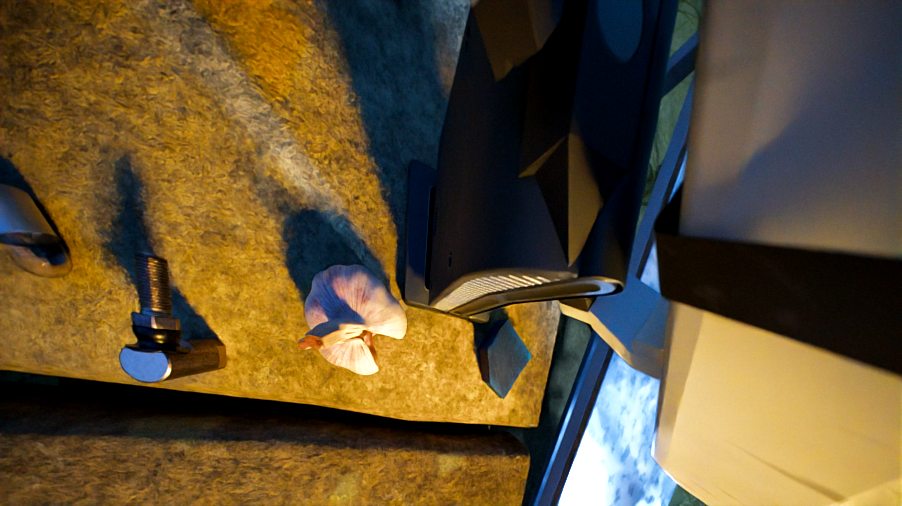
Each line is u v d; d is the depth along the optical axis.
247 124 0.121
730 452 0.059
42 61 0.091
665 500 0.590
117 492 0.128
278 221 0.134
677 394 0.059
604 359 0.406
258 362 0.144
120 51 0.099
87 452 0.120
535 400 0.247
